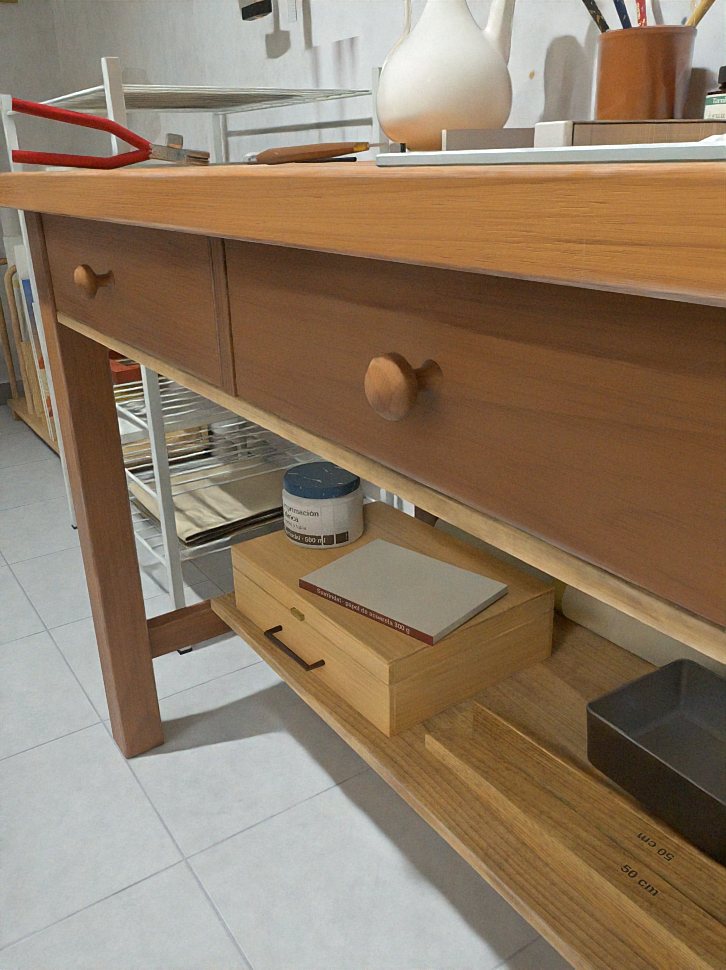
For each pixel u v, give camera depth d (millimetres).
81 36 2550
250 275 521
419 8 1274
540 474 341
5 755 1209
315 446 500
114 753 1206
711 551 280
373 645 897
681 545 290
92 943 912
